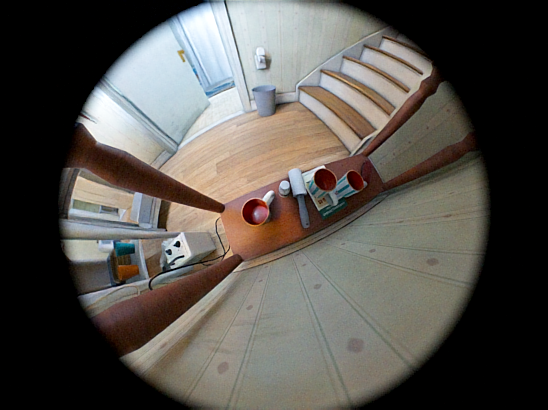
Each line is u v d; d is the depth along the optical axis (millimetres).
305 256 297
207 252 457
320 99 513
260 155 630
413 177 187
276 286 185
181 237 341
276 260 381
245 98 604
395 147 265
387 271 73
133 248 215
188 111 672
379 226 195
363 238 200
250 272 336
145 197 409
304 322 73
